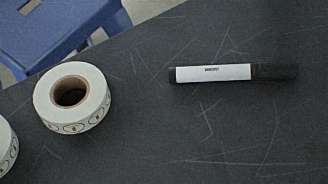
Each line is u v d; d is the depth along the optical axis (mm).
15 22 1299
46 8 1310
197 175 594
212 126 622
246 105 631
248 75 636
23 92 681
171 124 631
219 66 643
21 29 1285
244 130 615
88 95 639
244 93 640
